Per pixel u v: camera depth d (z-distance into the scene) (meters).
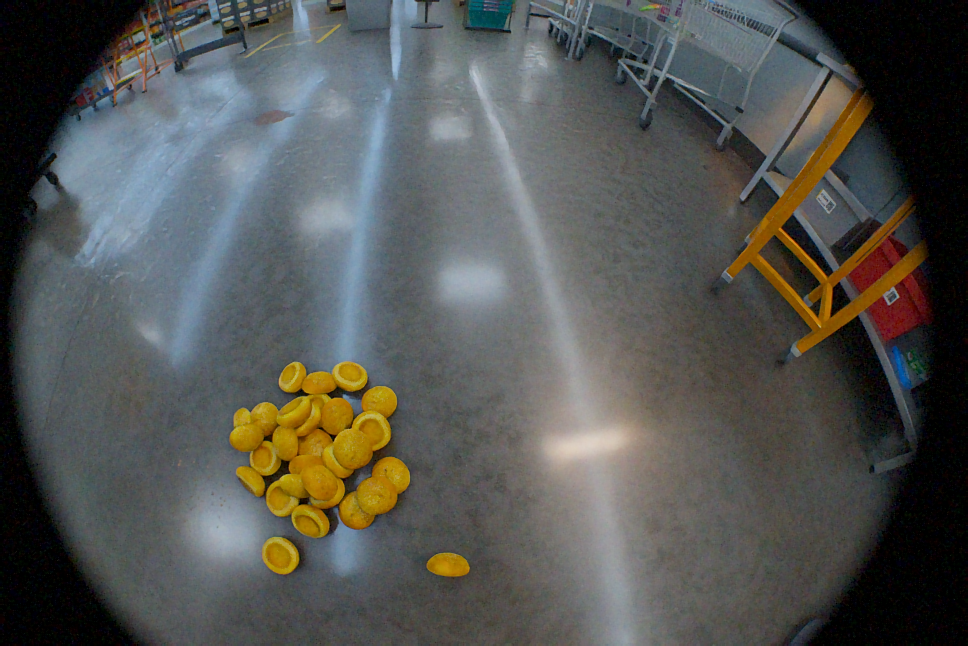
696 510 0.594
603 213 1.069
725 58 1.118
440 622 0.467
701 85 1.817
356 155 1.138
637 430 0.690
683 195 1.226
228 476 0.555
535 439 0.667
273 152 1.147
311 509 0.509
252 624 0.406
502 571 0.527
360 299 0.805
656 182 1.244
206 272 0.811
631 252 0.982
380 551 0.528
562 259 0.932
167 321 0.717
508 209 1.024
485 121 1.353
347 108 1.372
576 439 0.672
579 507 0.598
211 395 0.637
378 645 0.429
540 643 0.451
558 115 1.481
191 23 1.863
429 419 0.671
